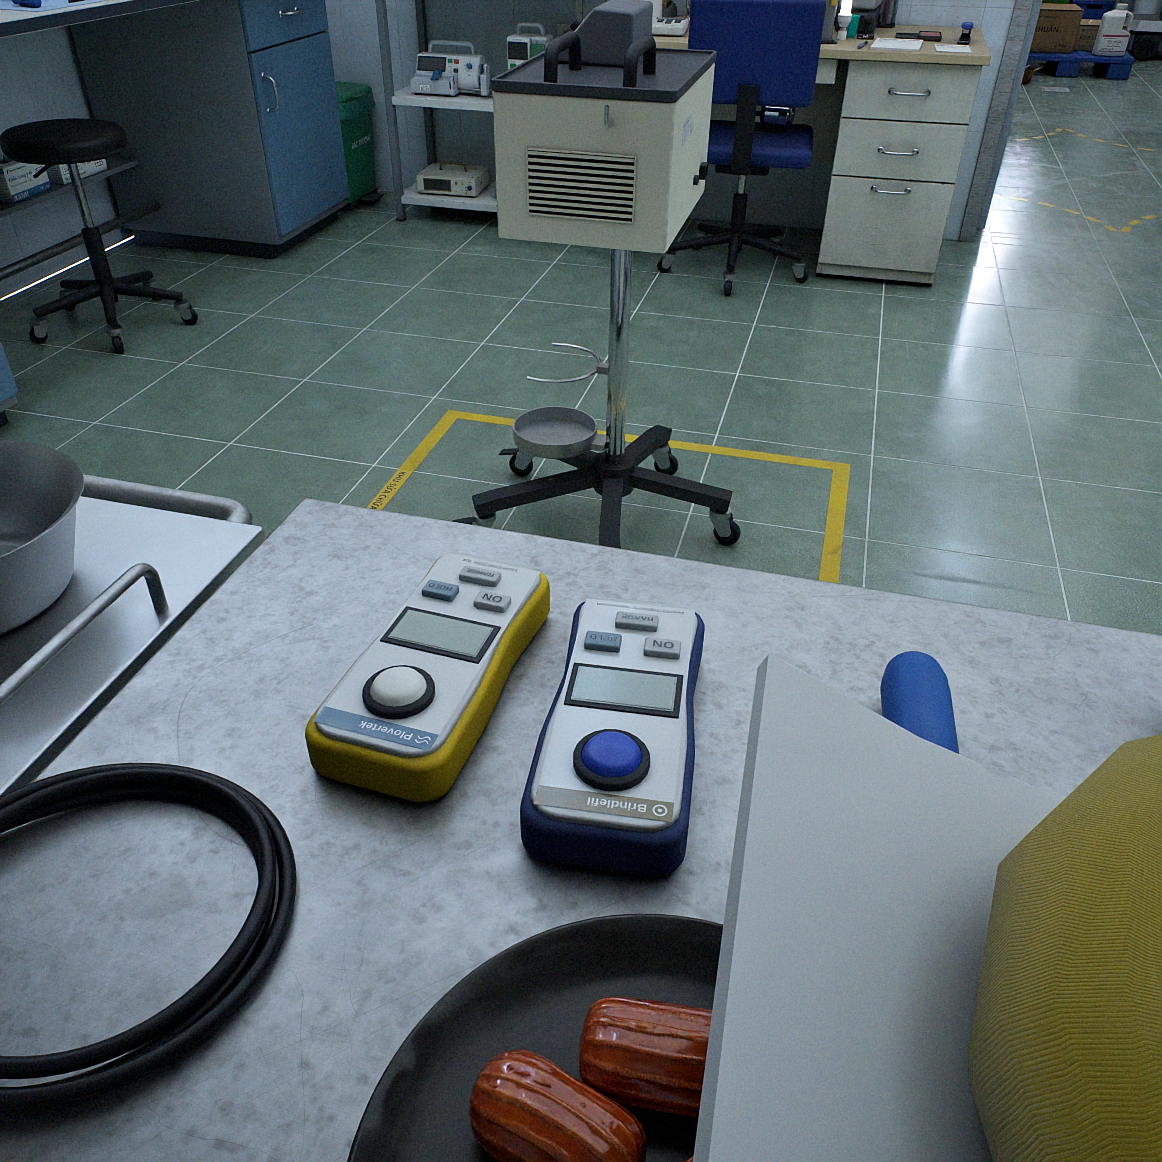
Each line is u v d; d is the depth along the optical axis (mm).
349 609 569
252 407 2724
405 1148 324
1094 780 275
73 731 525
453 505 2322
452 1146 328
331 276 3578
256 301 3369
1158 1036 202
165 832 439
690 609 572
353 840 436
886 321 3275
